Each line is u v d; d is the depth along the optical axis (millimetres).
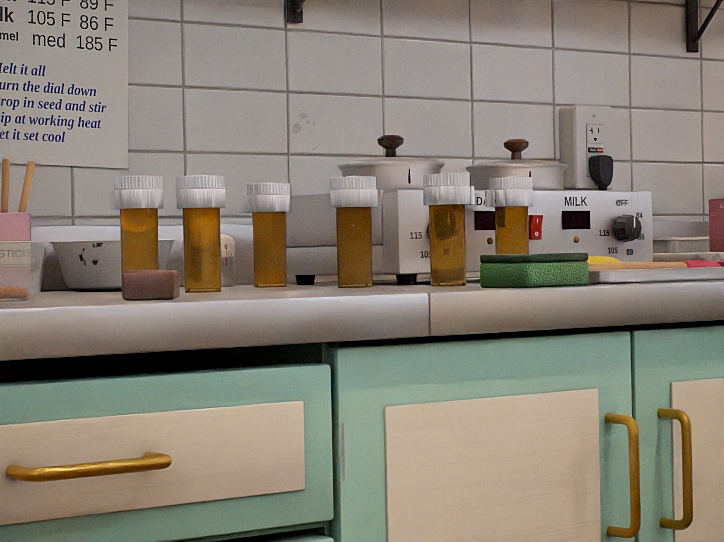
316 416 1573
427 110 2458
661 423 1834
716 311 1867
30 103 2093
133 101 2180
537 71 2582
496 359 1700
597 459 1775
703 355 1873
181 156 2221
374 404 1611
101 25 2150
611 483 1791
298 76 2328
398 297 1613
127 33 2172
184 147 2226
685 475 1803
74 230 2097
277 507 1547
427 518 1644
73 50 2128
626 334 1805
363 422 1604
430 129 2461
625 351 1804
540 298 1718
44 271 2073
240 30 2274
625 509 1802
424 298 1631
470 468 1675
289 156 2320
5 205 1911
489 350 1694
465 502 1672
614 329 2315
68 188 2127
